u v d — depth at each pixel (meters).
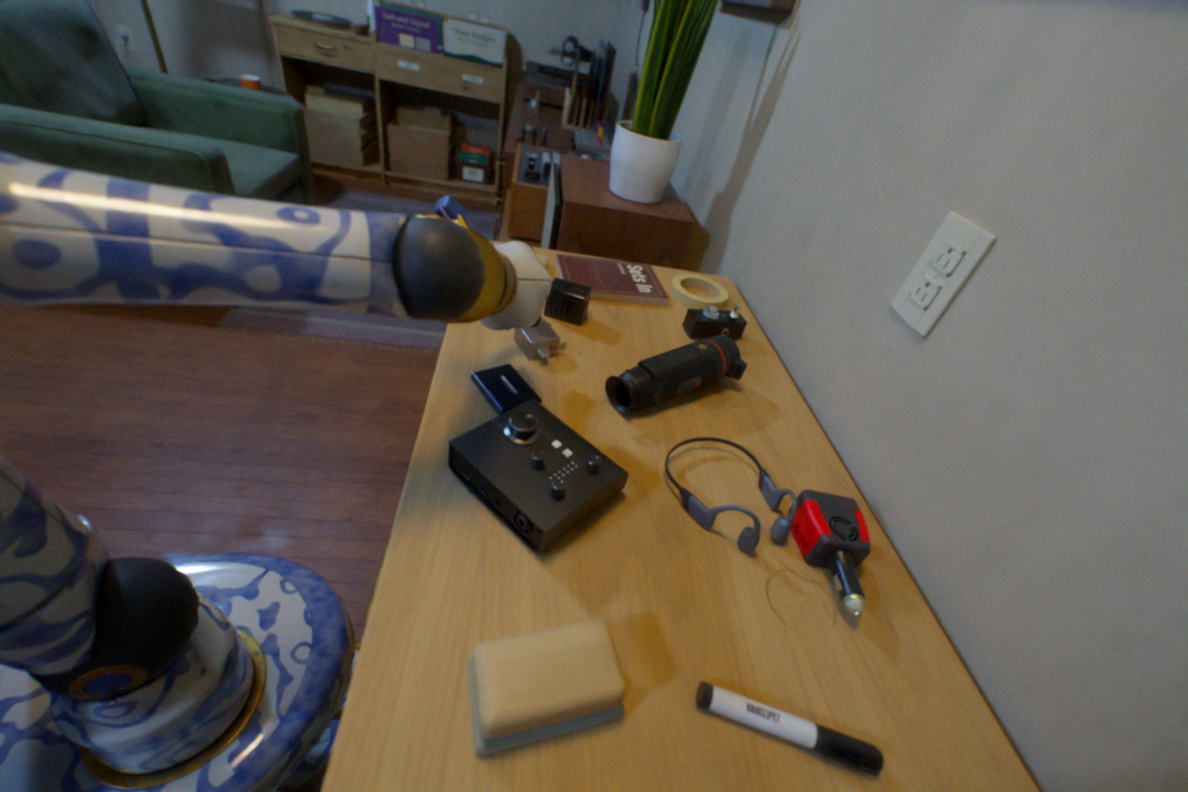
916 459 0.549
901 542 0.558
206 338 1.789
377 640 0.373
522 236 1.521
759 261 0.946
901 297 0.586
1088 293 0.401
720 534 0.511
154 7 2.839
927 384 0.545
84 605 0.375
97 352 1.639
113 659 0.400
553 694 0.329
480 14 2.967
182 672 0.467
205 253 0.270
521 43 3.072
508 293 0.440
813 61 0.831
